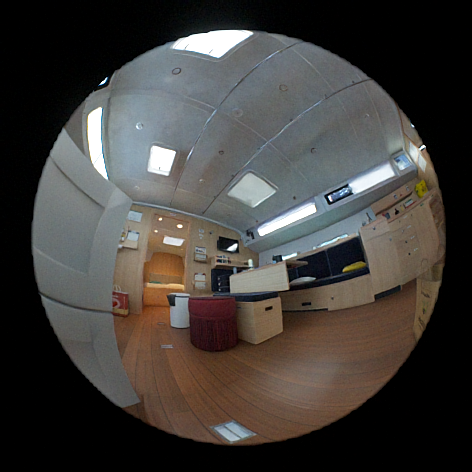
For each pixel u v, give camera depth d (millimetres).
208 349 633
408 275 475
